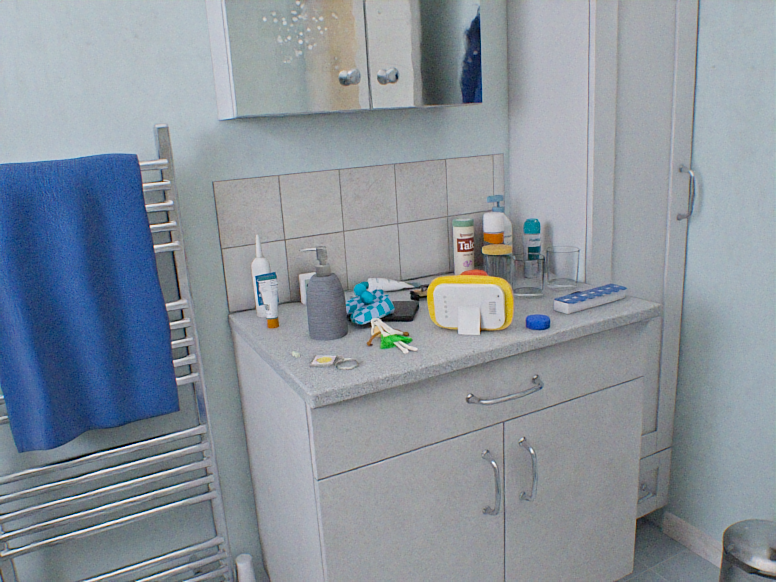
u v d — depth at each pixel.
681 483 1.888
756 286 1.571
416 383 1.159
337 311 1.272
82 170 1.199
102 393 1.291
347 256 1.612
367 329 1.330
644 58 1.526
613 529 1.515
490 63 1.695
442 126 1.668
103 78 1.285
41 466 1.294
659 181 1.635
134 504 1.397
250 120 1.439
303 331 1.342
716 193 1.625
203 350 1.500
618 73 1.498
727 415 1.708
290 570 1.412
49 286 1.222
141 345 1.321
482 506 1.300
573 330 1.272
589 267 1.579
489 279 1.224
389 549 1.212
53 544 1.331
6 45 1.195
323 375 1.102
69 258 1.210
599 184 1.531
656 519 2.002
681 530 1.898
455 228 1.672
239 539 1.647
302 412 1.107
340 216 1.580
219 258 1.472
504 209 1.807
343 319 1.287
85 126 1.288
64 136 1.274
